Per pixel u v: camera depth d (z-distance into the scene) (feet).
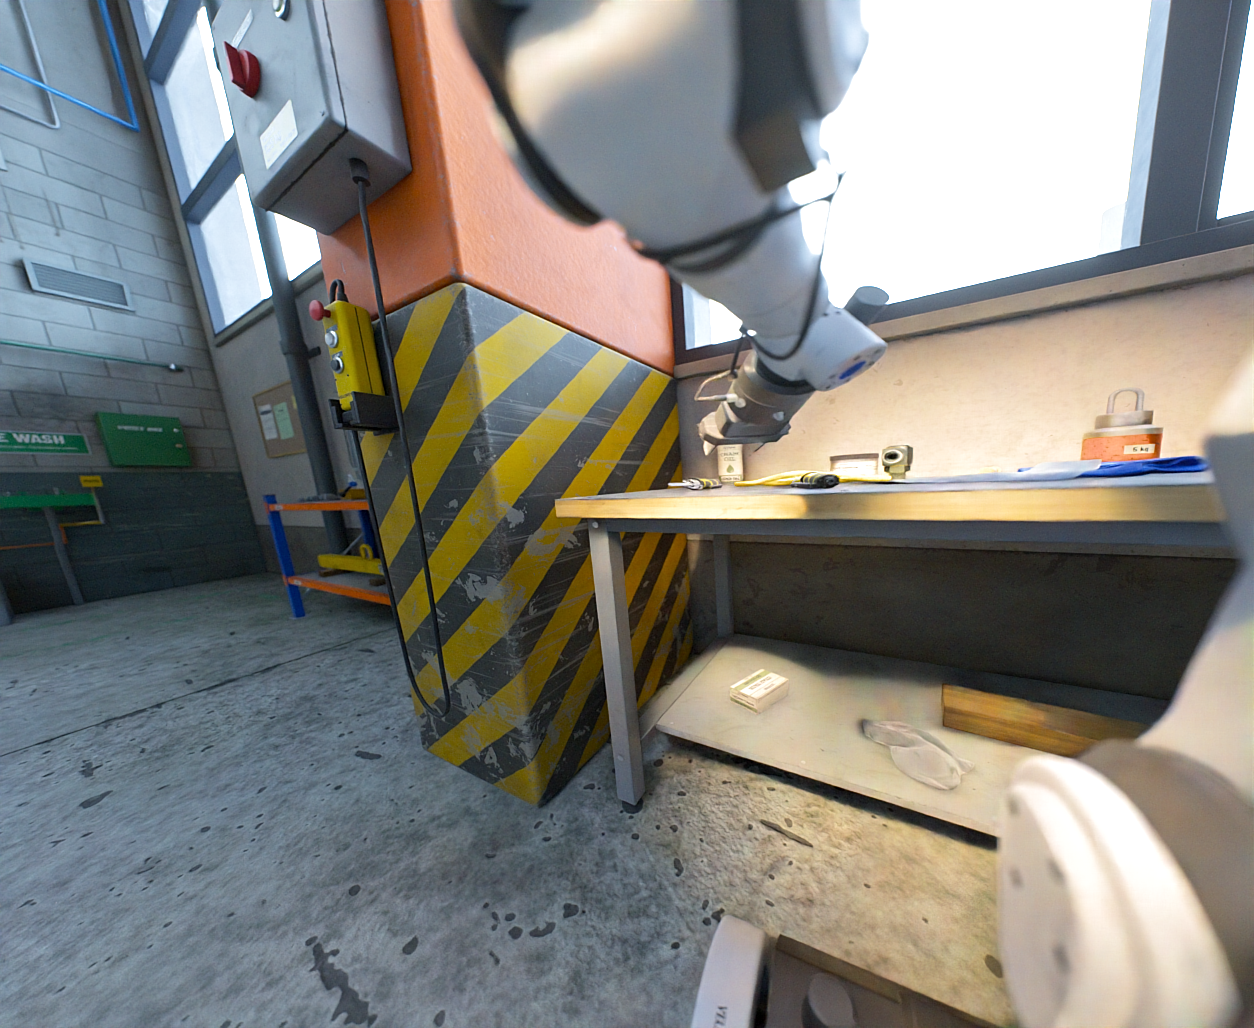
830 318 1.089
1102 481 1.267
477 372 2.075
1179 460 1.674
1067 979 0.463
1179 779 0.472
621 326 3.215
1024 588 3.077
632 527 2.052
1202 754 0.490
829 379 1.147
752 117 0.437
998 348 2.883
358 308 2.247
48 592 8.354
